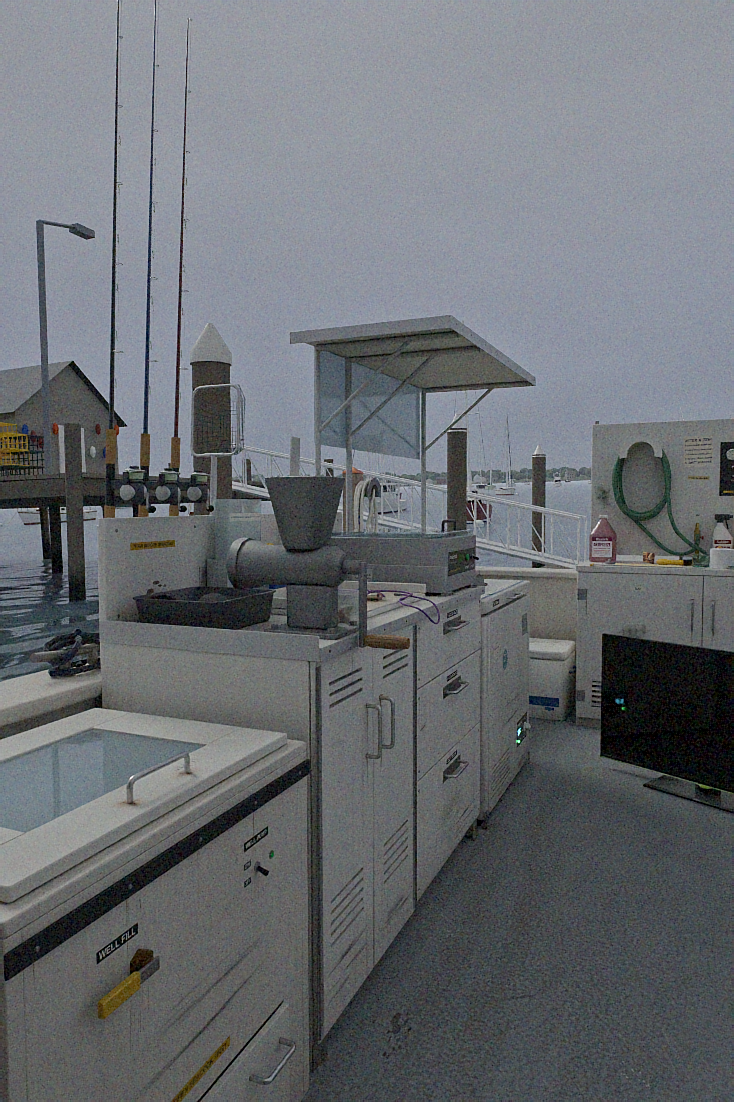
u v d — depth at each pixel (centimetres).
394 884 197.9
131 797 115.0
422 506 367.9
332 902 164.5
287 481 166.0
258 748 140.8
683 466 422.8
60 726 155.3
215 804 123.7
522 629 332.8
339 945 168.0
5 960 86.1
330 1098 153.6
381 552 245.7
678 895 232.4
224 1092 125.3
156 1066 111.4
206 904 122.0
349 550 250.3
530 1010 180.0
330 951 163.9
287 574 170.9
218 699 164.8
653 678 324.4
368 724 180.2
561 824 284.1
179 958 115.9
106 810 112.5
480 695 278.1
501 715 301.0
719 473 415.7
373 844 185.0
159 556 192.9
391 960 200.0
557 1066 162.1
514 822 286.0
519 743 332.0
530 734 394.8
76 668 184.3
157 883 110.8
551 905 226.9
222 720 164.7
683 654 313.8
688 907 225.5
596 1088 156.0
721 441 414.5
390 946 206.3
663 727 321.9
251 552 174.5
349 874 172.1
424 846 219.1
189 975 118.3
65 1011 95.1
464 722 253.8
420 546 240.2
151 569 190.2
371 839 183.3
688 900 229.5
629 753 334.6
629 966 196.9
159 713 171.5
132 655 173.7
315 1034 159.9
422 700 214.9
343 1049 167.4
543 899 230.4
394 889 198.0
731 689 299.3
